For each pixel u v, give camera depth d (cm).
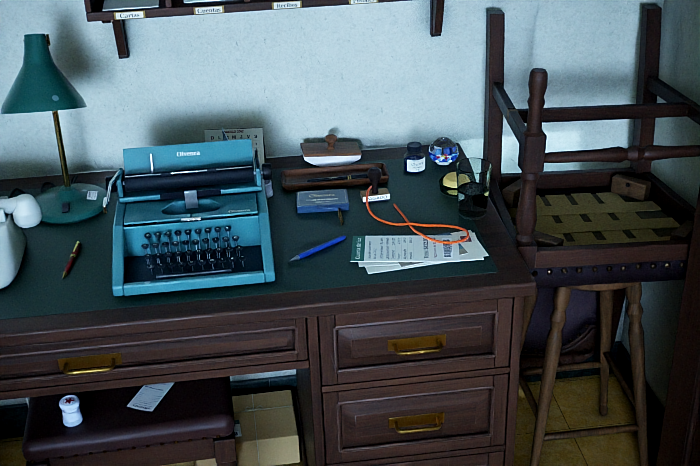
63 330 180.2
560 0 233.1
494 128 231.5
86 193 220.3
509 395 204.1
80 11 220.0
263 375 273.5
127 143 236.1
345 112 239.5
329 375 195.8
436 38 233.6
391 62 234.9
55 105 194.4
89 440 201.5
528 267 204.0
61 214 213.5
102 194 221.1
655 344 259.5
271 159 238.8
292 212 215.4
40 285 192.8
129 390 213.4
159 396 211.1
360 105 239.1
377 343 193.5
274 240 205.2
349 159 233.5
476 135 246.9
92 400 210.9
